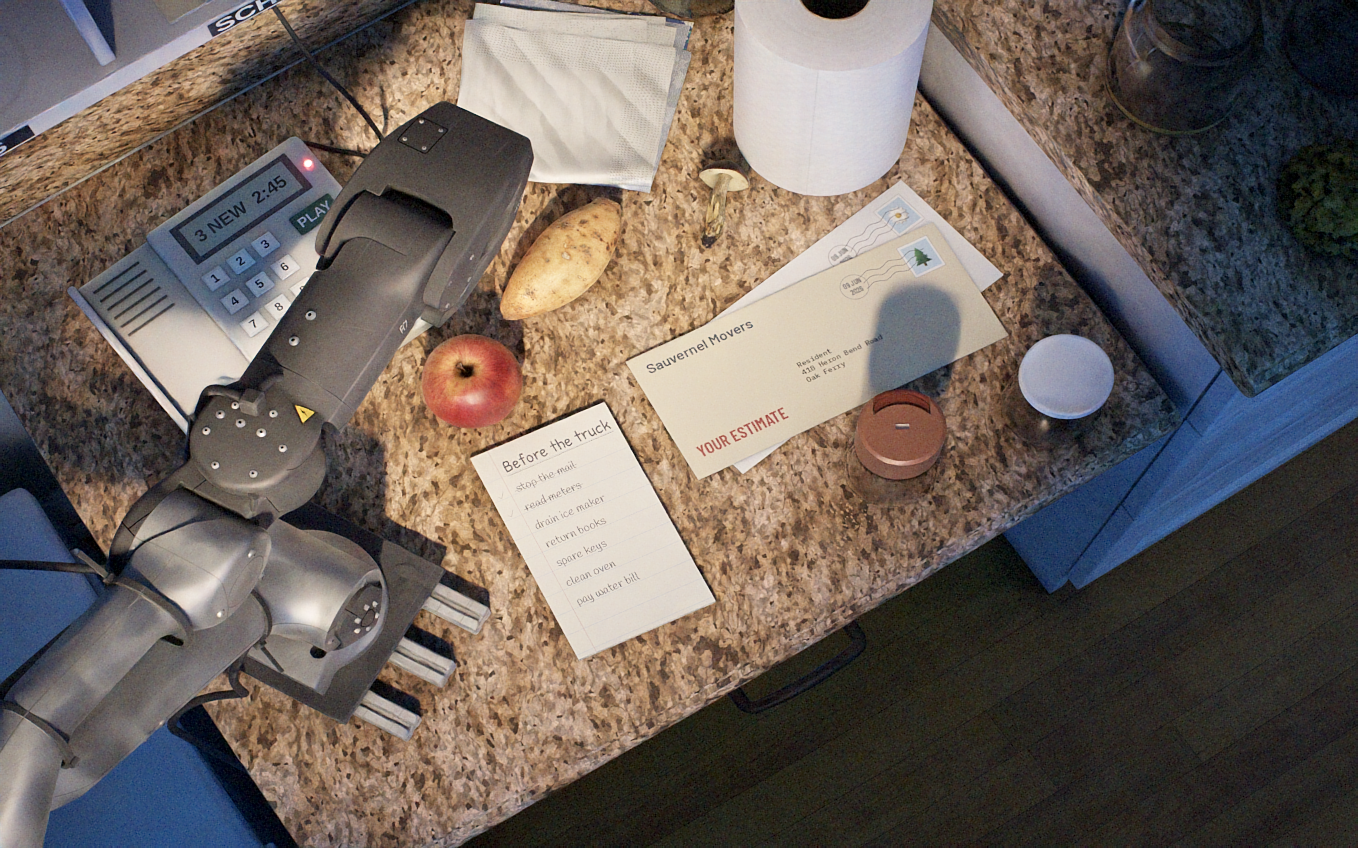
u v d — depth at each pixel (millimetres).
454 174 1297
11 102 1001
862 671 2319
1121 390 1612
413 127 1311
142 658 1302
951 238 1645
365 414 1612
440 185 1294
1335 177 1467
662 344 1625
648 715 1548
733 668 1558
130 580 1208
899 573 1577
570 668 1558
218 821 1926
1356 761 2284
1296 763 2284
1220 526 2359
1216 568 2346
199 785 1935
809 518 1587
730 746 2298
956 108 1673
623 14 1700
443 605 1551
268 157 1604
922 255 1639
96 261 1649
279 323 1280
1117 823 2269
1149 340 1616
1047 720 2302
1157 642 2324
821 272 1638
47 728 1137
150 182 1667
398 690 1554
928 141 1670
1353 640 2321
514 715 1549
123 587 1208
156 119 1652
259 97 1686
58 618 1979
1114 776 2284
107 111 1599
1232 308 1468
